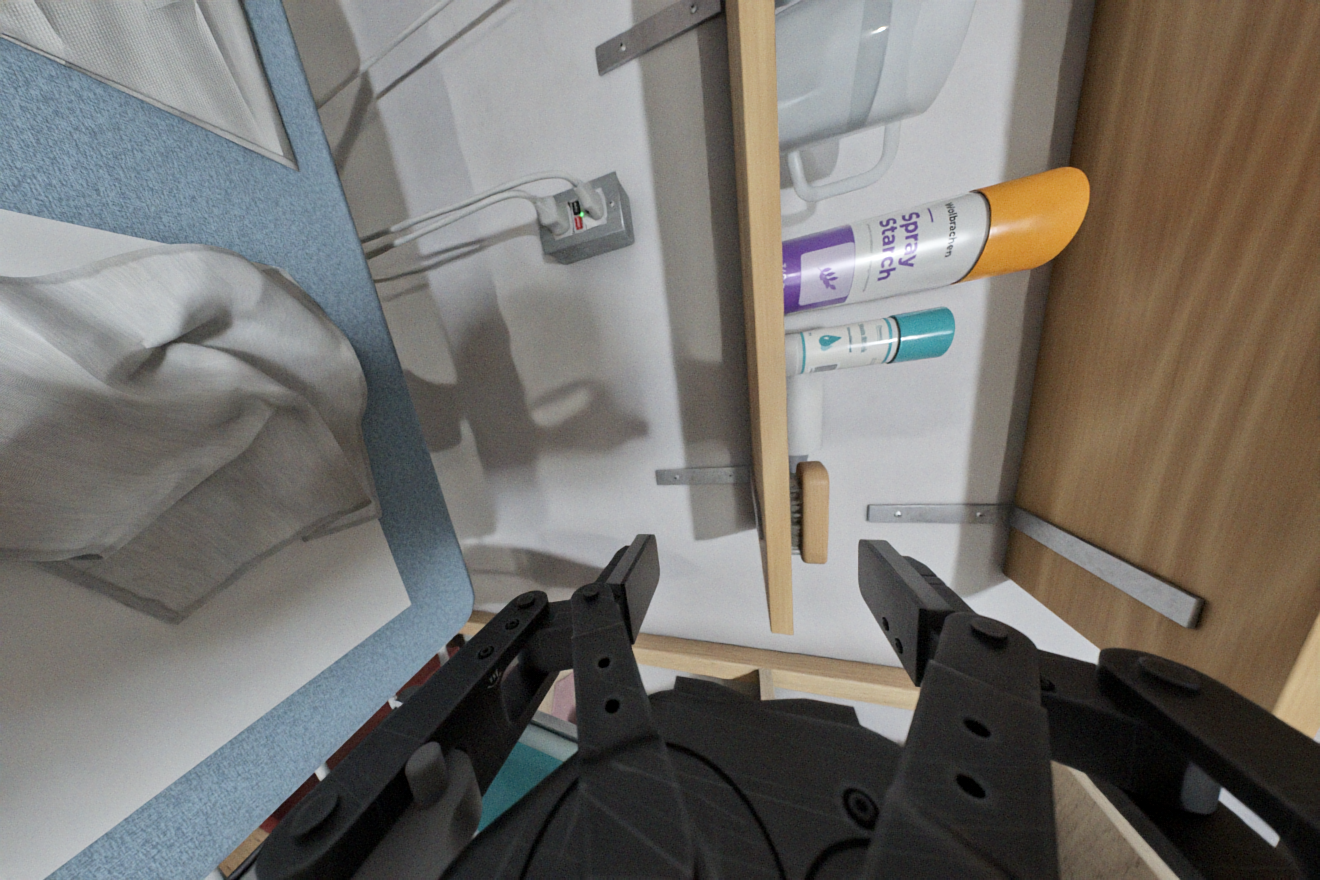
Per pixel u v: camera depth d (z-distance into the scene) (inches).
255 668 7.04
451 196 17.12
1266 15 6.48
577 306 16.72
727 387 15.58
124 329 5.60
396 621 9.92
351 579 8.85
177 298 5.81
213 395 6.11
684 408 16.52
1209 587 7.84
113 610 5.52
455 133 16.11
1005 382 12.38
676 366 16.04
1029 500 12.62
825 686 17.05
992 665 2.13
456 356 20.01
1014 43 10.01
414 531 10.64
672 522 18.66
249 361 7.21
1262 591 7.03
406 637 10.17
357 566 9.01
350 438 9.01
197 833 6.20
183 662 6.16
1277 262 6.55
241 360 6.63
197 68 6.75
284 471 7.43
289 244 8.08
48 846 4.90
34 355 4.88
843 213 12.42
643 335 16.10
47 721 4.95
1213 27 7.17
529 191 15.81
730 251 13.93
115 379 5.31
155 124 6.28
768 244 7.37
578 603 3.38
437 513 11.48
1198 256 7.64
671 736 1.98
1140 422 8.96
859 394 13.97
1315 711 6.77
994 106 10.50
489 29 14.33
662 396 16.70
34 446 4.96
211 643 6.49
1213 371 7.53
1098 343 9.86
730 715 2.06
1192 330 7.83
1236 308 7.12
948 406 13.13
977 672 2.10
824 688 17.11
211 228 6.87
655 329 15.84
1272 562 6.87
